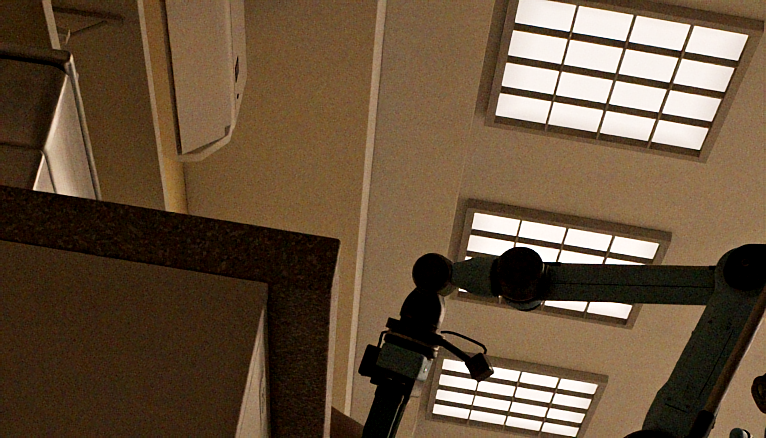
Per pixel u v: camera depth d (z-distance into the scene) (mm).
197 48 3049
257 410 1103
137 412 991
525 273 1821
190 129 3286
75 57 2295
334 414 1876
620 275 1835
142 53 2260
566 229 4837
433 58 3856
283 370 1150
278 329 1089
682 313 5253
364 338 5354
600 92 4197
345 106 3748
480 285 1844
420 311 1858
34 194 1044
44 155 1102
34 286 1020
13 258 1027
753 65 3990
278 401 1204
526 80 4204
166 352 1007
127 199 2658
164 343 1009
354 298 4672
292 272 1030
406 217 4577
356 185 4069
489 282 1839
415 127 4145
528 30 3976
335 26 3468
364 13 3409
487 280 1839
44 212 1040
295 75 3664
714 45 3933
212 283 1025
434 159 4272
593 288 1836
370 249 4786
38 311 1014
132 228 1038
